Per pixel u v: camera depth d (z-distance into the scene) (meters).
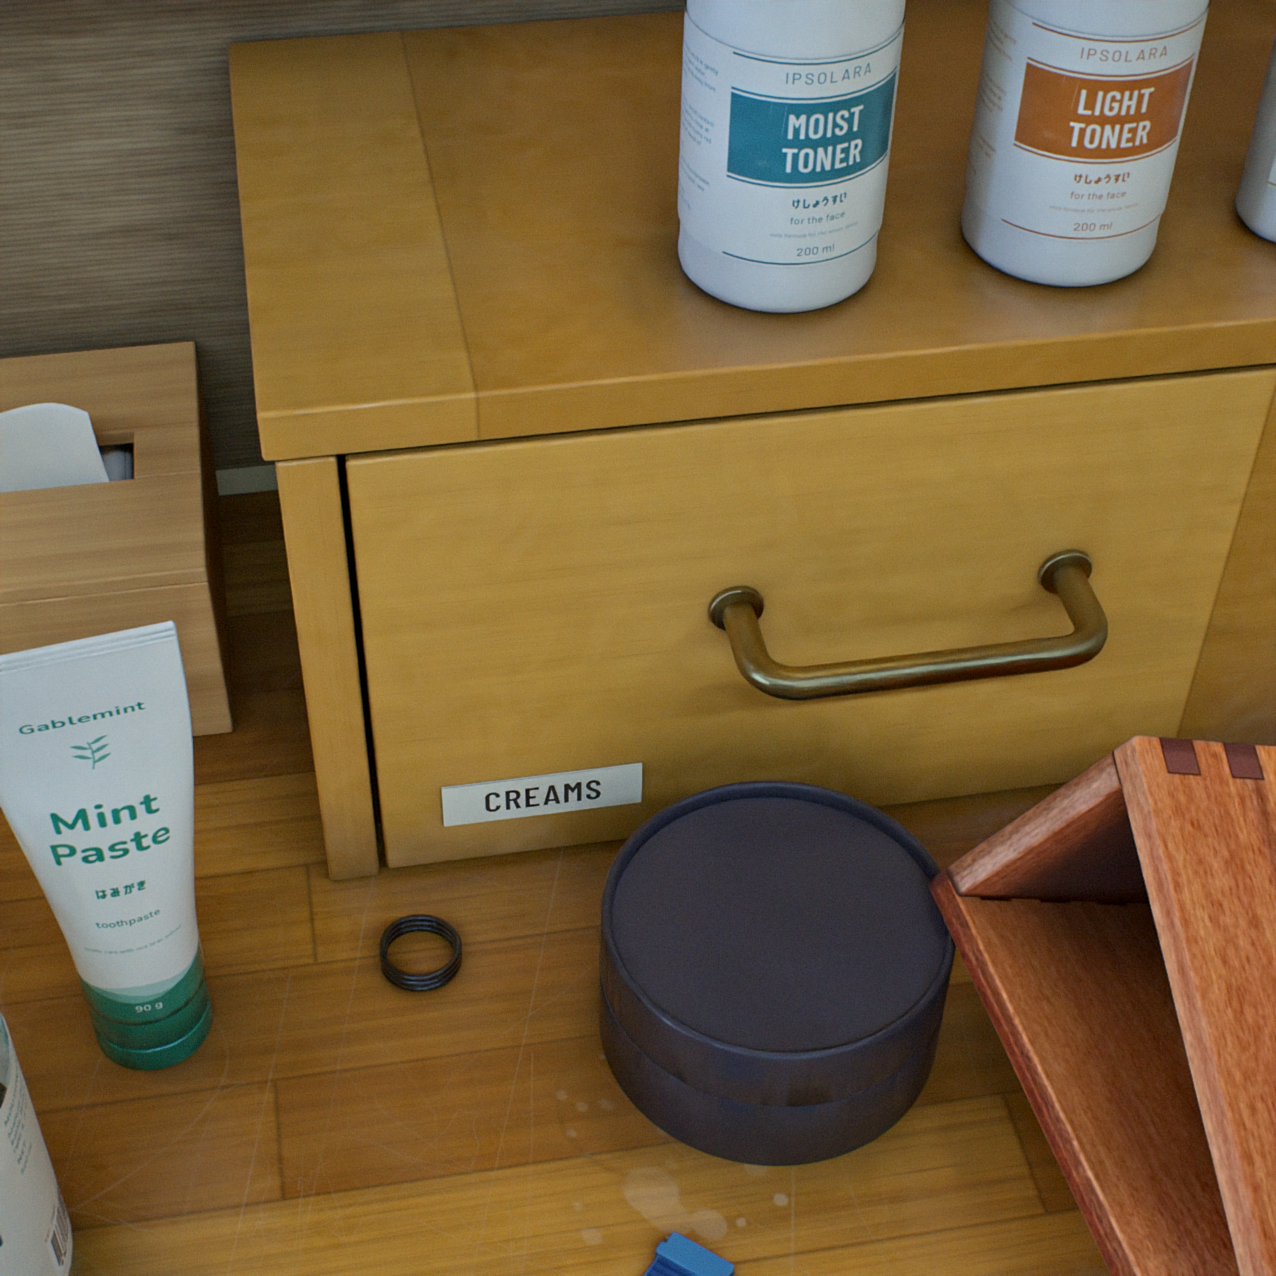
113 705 0.523
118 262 0.721
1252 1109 0.469
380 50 0.665
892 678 0.579
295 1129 0.588
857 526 0.589
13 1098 0.477
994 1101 0.599
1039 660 0.585
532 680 0.608
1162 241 0.592
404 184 0.607
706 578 0.593
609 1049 0.599
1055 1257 0.562
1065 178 0.547
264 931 0.639
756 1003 0.565
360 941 0.637
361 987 0.624
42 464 0.676
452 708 0.610
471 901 0.649
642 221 0.594
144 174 0.700
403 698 0.603
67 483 0.684
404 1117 0.591
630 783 0.645
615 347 0.549
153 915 0.561
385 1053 0.607
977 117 0.562
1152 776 0.504
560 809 0.647
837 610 0.611
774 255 0.545
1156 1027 0.559
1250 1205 0.457
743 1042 0.555
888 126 0.537
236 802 0.677
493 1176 0.578
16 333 0.733
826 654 0.623
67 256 0.716
